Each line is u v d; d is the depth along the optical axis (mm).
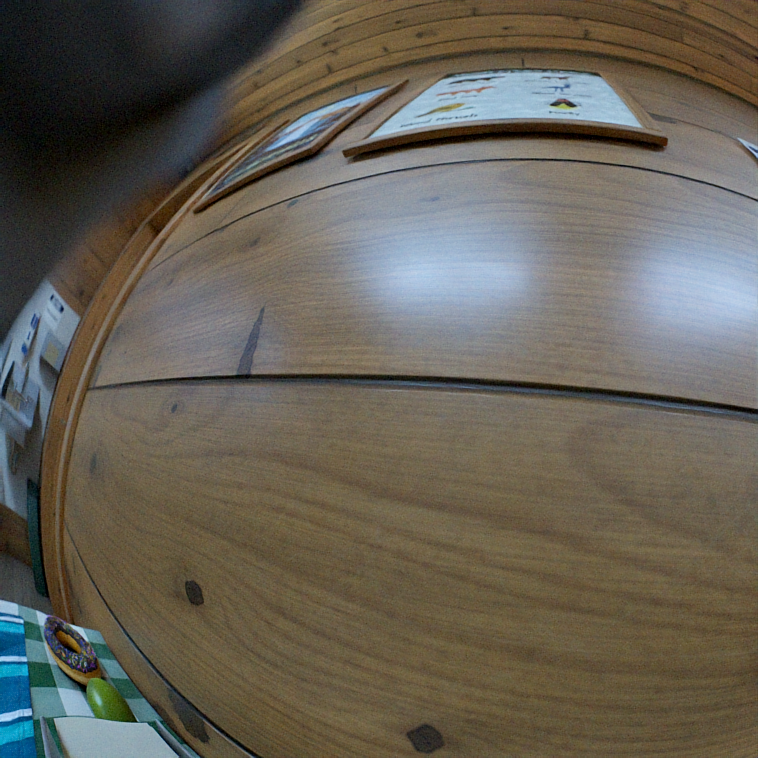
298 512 168
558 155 254
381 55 771
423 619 143
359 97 491
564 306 187
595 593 137
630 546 141
